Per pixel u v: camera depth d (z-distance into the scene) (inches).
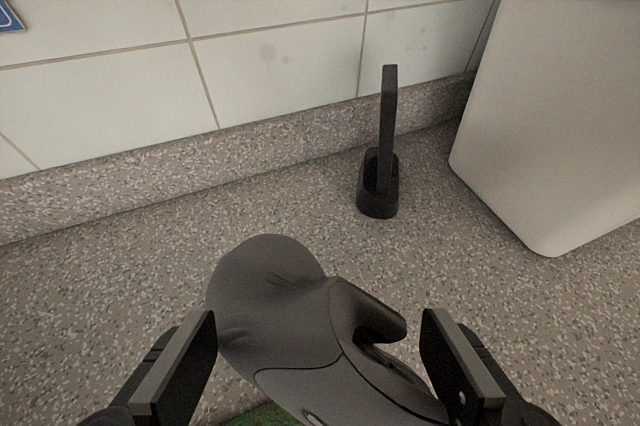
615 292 9.73
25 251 10.30
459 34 12.20
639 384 8.10
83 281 9.66
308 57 10.32
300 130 11.84
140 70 8.57
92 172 9.66
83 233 10.80
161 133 10.26
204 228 11.02
